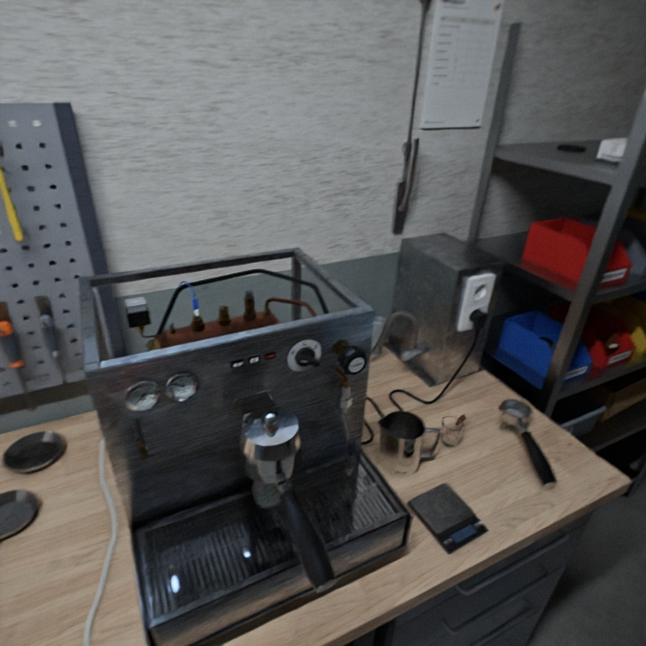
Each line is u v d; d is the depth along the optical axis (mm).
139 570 712
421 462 1045
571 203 1634
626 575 1758
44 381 1042
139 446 720
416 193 1310
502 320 1687
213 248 1116
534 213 1572
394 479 1000
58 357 996
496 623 1174
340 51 1032
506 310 1759
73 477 978
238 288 1199
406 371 1354
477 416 1189
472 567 836
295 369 733
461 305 1184
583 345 1397
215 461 752
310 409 795
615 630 1583
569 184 1582
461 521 892
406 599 776
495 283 1203
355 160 1176
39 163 845
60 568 804
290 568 686
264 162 1073
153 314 1127
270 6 929
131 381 615
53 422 1122
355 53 1049
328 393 796
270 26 946
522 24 1206
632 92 1508
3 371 992
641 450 2343
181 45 893
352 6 998
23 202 863
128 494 704
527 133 1390
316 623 739
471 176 1371
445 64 1154
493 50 1196
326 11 980
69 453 1036
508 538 883
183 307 1154
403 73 1123
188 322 1180
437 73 1155
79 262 956
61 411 1139
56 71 827
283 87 1013
